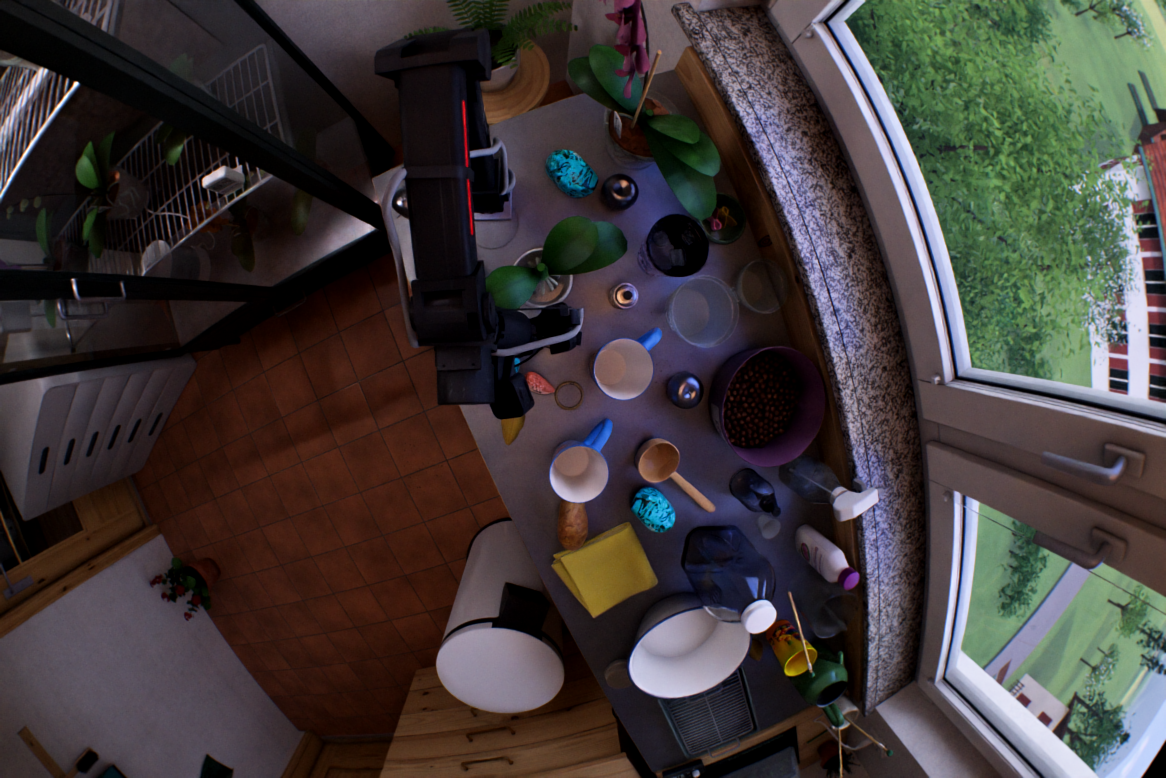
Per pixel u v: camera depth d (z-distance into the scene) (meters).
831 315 0.617
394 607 1.728
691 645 0.828
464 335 0.411
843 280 0.612
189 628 1.561
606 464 0.674
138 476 1.654
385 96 1.170
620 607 0.817
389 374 1.622
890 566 0.671
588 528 0.796
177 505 1.672
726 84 0.577
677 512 0.796
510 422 0.760
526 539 0.797
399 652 1.757
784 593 0.824
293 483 1.663
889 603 0.683
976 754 0.385
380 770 1.601
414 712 1.375
